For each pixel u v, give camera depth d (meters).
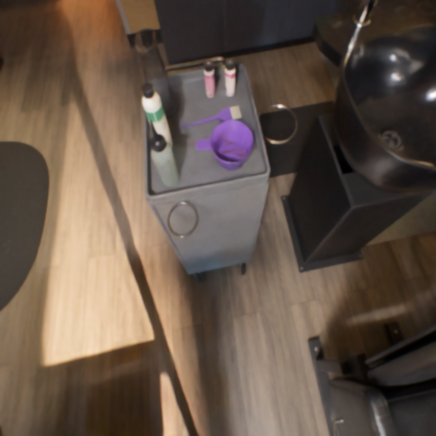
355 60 0.749
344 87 0.662
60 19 2.452
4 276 1.490
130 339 1.332
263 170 0.700
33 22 2.455
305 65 2.044
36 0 2.599
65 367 1.297
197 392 1.226
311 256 1.318
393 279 1.381
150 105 0.599
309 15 1.879
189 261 1.137
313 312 1.337
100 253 1.522
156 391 1.237
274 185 1.639
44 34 2.373
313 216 1.200
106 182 1.712
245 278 1.422
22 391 1.265
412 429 0.773
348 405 0.785
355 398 0.734
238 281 1.418
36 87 2.103
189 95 0.823
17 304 1.430
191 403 1.211
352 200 0.869
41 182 1.731
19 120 1.970
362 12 0.723
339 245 1.237
